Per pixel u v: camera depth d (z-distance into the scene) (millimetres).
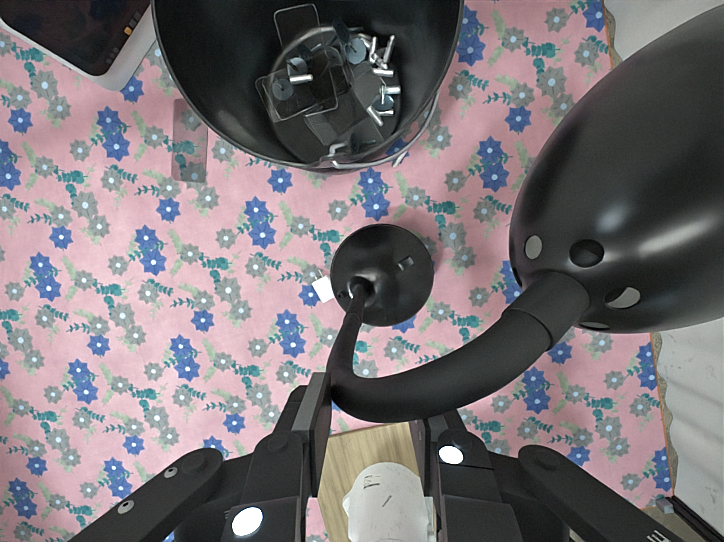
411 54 449
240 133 383
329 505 610
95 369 601
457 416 94
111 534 54
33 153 555
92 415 612
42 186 561
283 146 534
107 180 557
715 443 508
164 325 586
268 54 499
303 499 76
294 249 563
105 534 54
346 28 482
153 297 580
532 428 591
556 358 573
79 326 591
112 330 590
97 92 540
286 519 51
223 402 601
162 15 318
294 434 79
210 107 357
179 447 615
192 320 584
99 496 633
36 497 637
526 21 508
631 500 603
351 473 601
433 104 391
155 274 575
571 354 572
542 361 575
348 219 554
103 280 579
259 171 548
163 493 62
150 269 574
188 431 611
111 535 54
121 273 577
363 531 492
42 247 575
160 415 608
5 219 570
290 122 532
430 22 373
